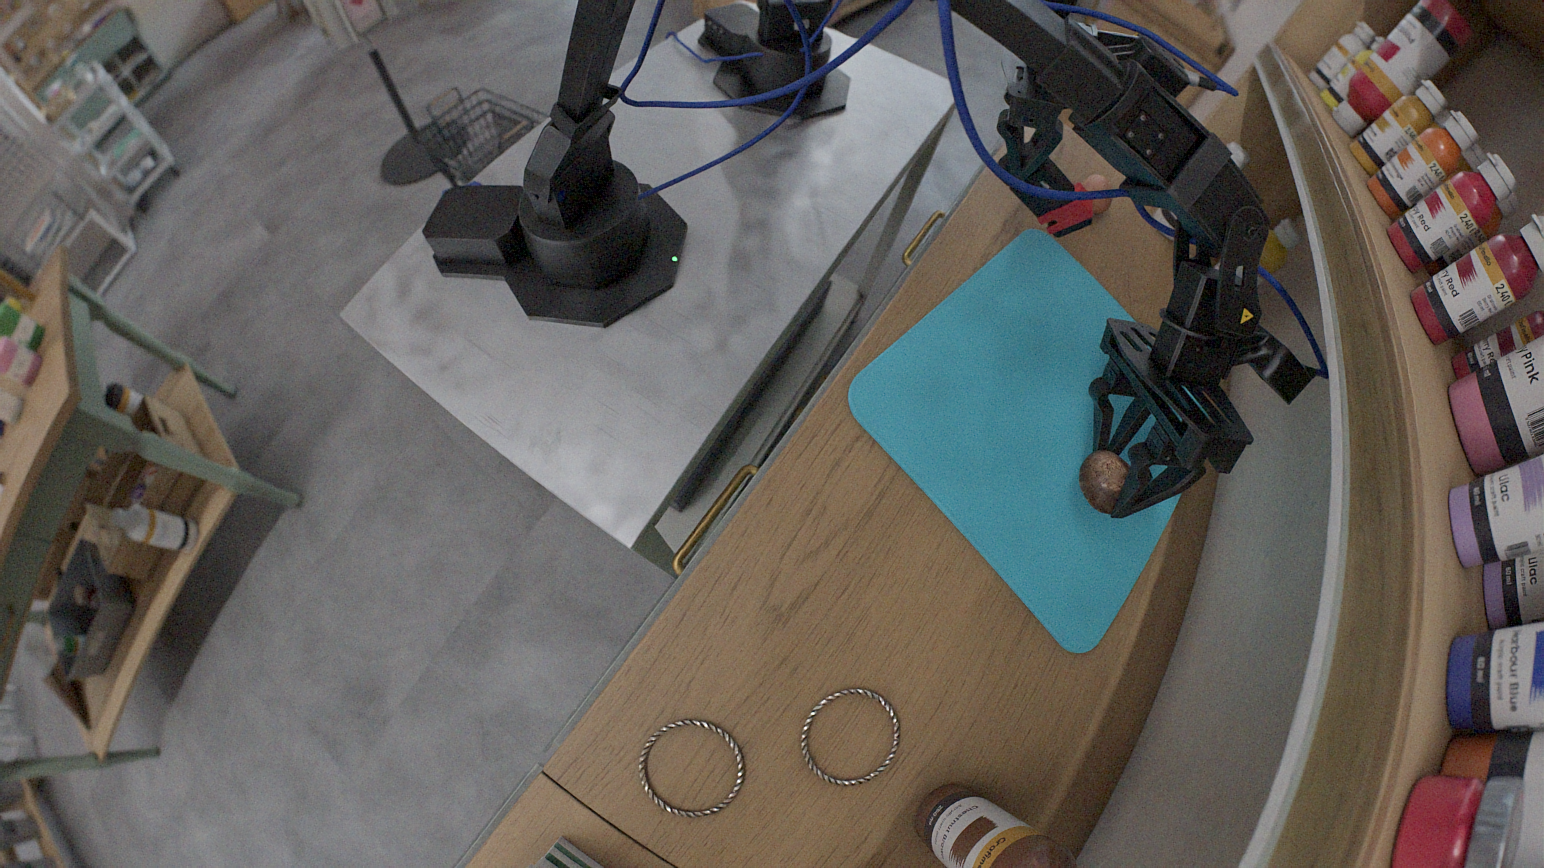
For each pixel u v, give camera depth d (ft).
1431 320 0.384
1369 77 0.544
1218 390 0.775
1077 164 1.799
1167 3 2.775
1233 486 1.237
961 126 6.056
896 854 0.924
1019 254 1.526
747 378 1.568
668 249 1.677
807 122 2.030
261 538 3.458
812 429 1.259
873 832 0.943
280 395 3.943
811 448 1.242
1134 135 0.583
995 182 1.664
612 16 0.789
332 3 2.767
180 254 4.444
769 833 0.930
